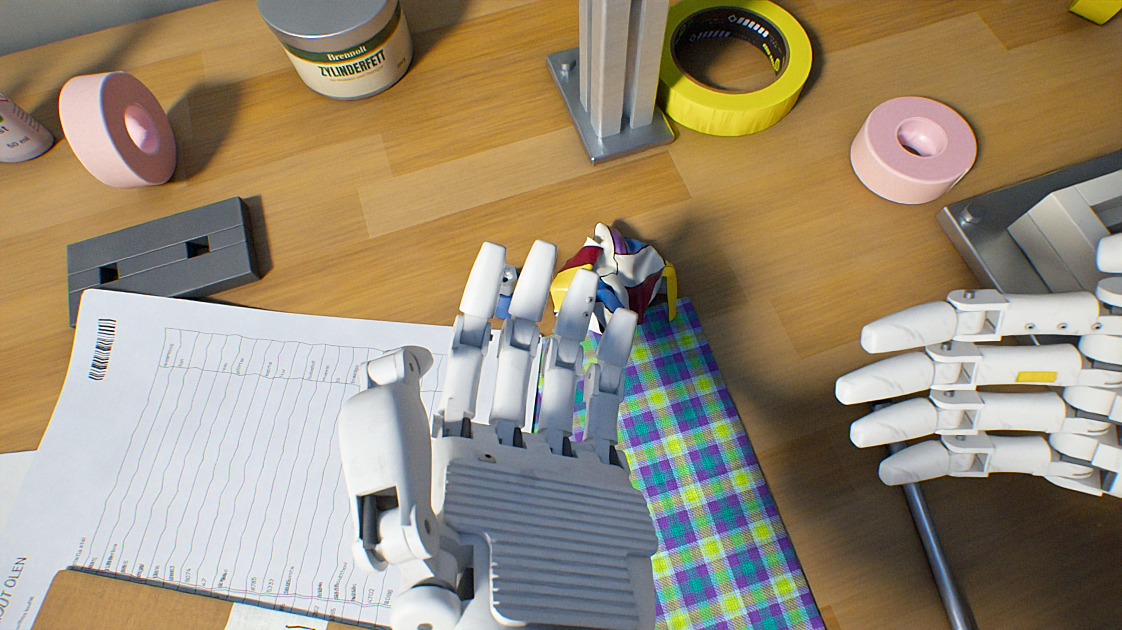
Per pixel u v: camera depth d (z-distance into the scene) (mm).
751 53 432
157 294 358
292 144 411
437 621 148
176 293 358
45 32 453
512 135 410
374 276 372
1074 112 407
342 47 379
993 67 423
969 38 434
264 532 315
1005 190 372
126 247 370
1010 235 360
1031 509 314
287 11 377
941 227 377
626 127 400
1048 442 222
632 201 388
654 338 352
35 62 445
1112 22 437
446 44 442
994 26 437
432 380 344
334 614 299
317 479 325
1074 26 436
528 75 429
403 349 182
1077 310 186
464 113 418
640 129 399
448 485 179
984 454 220
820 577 304
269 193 397
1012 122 405
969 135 371
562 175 397
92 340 352
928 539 303
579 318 245
